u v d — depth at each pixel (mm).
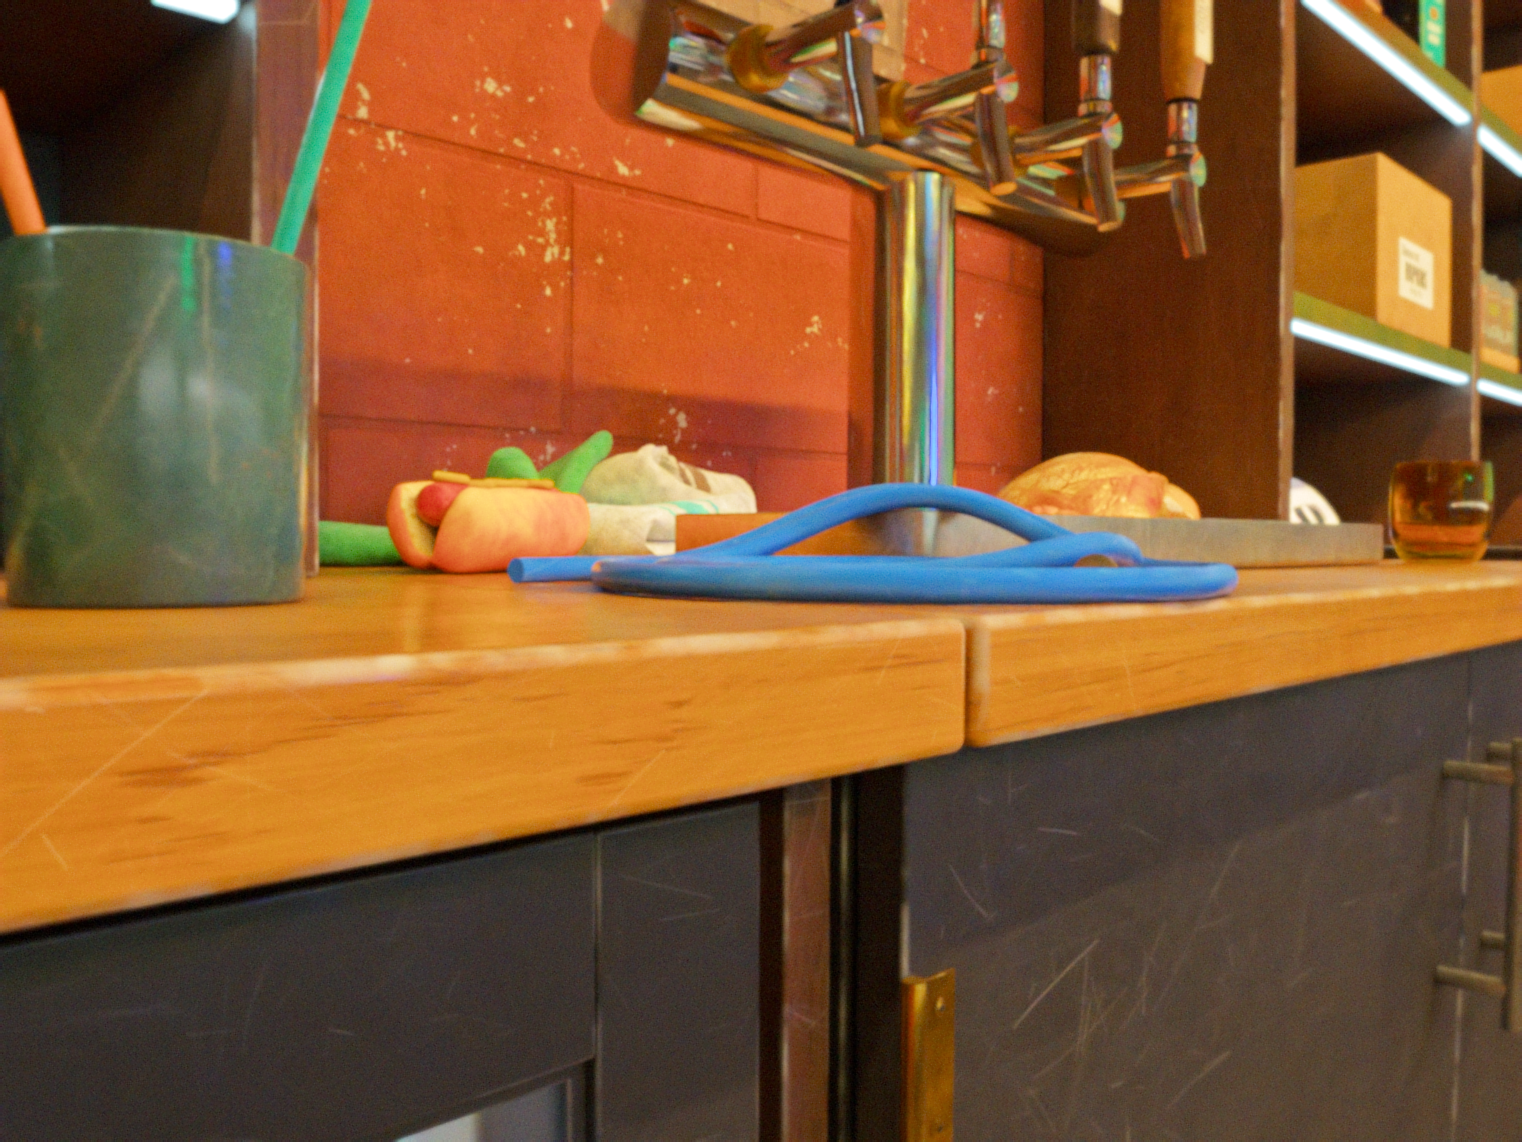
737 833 303
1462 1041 704
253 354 334
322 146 383
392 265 884
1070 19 1427
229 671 186
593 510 781
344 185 857
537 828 224
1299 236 1559
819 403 1199
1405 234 1562
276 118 536
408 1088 242
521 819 221
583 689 230
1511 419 2268
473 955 252
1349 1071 577
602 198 1012
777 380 1158
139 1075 206
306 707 193
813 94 830
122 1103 205
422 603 360
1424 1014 653
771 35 760
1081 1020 404
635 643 240
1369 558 979
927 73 1303
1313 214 1546
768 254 1146
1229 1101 486
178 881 179
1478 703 702
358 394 869
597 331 1012
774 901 338
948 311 941
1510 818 637
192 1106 213
